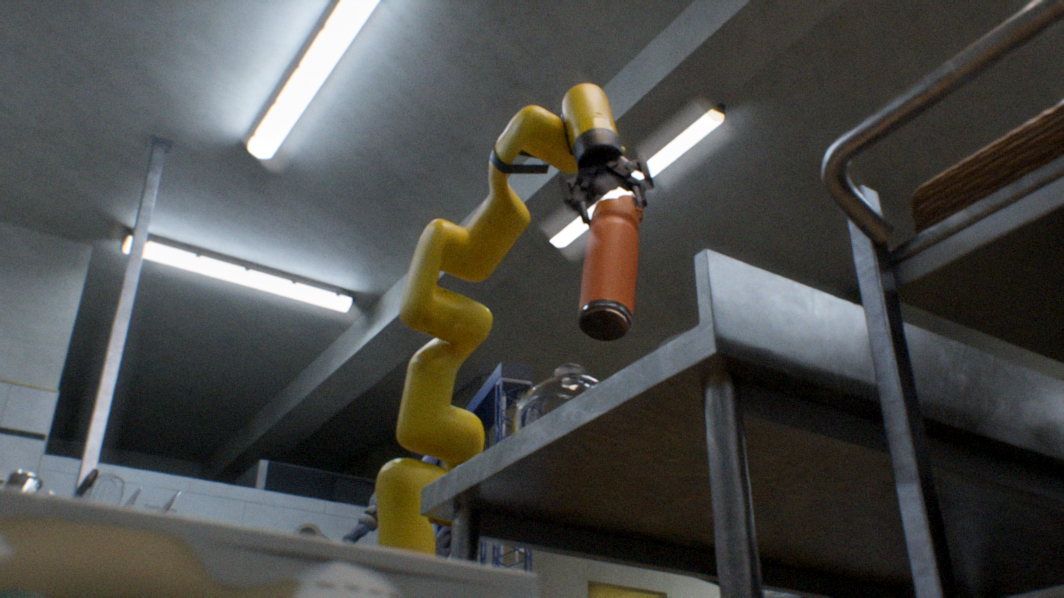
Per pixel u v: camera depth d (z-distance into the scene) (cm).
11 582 29.6
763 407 105.7
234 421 734.5
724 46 367.3
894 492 137.8
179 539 33.5
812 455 125.1
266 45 397.1
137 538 32.5
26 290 497.6
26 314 493.0
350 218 503.5
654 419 114.6
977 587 185.5
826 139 451.2
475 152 457.0
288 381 674.4
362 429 750.9
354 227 510.7
